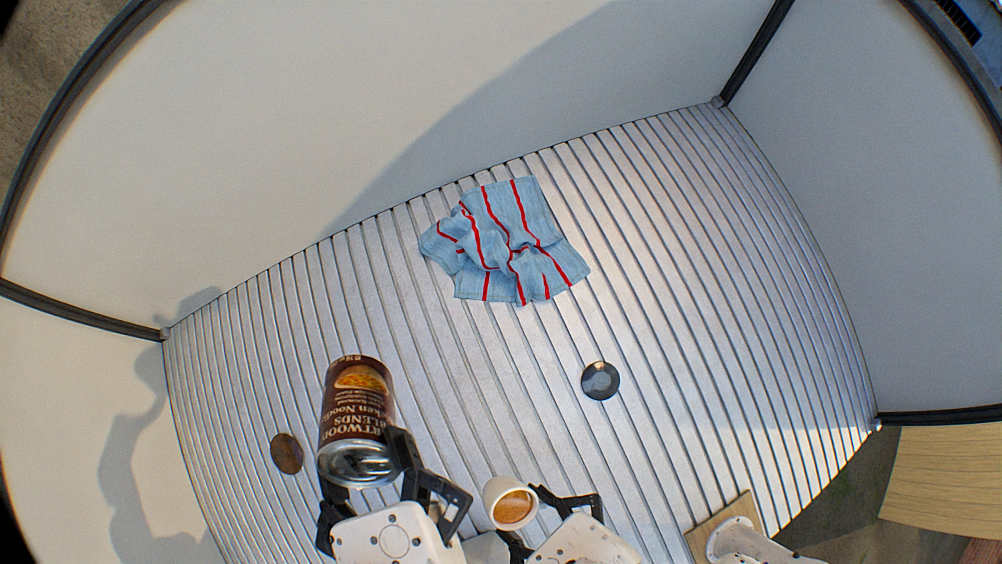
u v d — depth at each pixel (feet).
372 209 2.238
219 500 1.591
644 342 2.042
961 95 0.534
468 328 2.076
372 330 2.106
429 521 0.629
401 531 0.599
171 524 1.119
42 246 0.515
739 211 2.329
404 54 1.264
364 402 0.845
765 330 2.044
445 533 0.625
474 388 1.967
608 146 2.486
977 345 0.722
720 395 1.930
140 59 0.519
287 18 0.827
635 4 1.409
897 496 2.779
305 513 1.650
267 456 1.764
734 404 1.896
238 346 2.004
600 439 1.864
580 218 2.298
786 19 1.570
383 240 2.297
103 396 1.063
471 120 1.876
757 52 1.951
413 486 0.687
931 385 1.156
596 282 2.162
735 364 1.980
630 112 2.436
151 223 1.141
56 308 0.755
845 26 1.142
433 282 2.189
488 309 2.152
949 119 0.697
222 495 1.609
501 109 1.892
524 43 1.476
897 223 1.382
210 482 1.631
